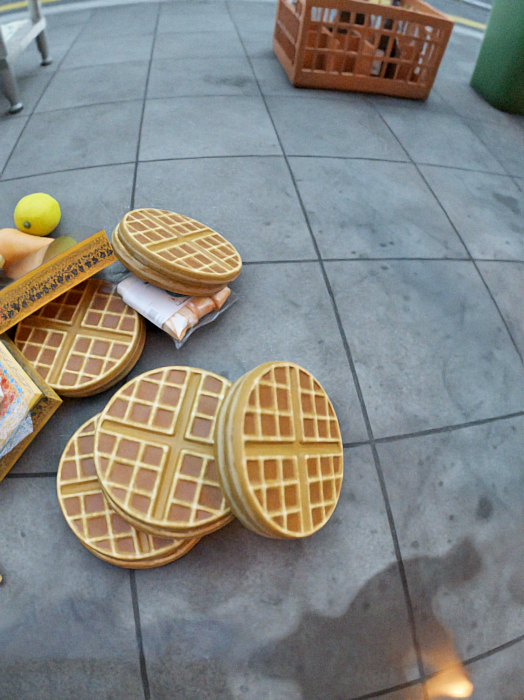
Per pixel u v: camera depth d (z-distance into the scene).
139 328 0.514
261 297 0.597
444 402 0.537
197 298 0.538
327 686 0.351
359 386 0.538
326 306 0.600
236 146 0.795
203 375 0.444
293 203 0.712
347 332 0.580
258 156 0.781
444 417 0.525
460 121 1.004
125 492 0.374
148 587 0.393
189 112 0.863
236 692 0.343
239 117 0.863
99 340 0.497
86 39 1.153
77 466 0.416
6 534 0.399
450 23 0.808
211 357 0.541
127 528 0.390
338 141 0.844
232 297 0.593
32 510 0.418
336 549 0.431
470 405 0.538
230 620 0.383
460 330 0.603
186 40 1.147
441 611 0.397
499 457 0.500
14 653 0.332
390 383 0.545
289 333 0.570
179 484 0.385
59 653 0.342
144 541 0.388
